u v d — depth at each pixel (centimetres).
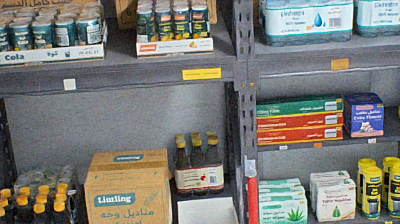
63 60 203.8
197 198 261.9
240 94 205.0
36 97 265.3
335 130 245.6
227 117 266.4
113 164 231.4
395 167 258.3
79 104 267.3
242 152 212.1
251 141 210.9
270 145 245.6
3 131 263.6
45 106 266.8
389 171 257.5
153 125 272.2
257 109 240.9
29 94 201.7
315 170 283.4
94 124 270.7
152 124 272.0
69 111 268.1
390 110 268.8
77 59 204.0
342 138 247.4
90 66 199.6
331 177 262.8
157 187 218.6
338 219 261.2
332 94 245.7
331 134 246.1
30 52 202.2
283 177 283.9
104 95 266.4
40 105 266.6
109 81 201.6
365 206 259.8
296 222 260.0
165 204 220.9
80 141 273.1
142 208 221.3
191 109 270.5
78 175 278.6
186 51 203.4
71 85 201.3
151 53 203.2
